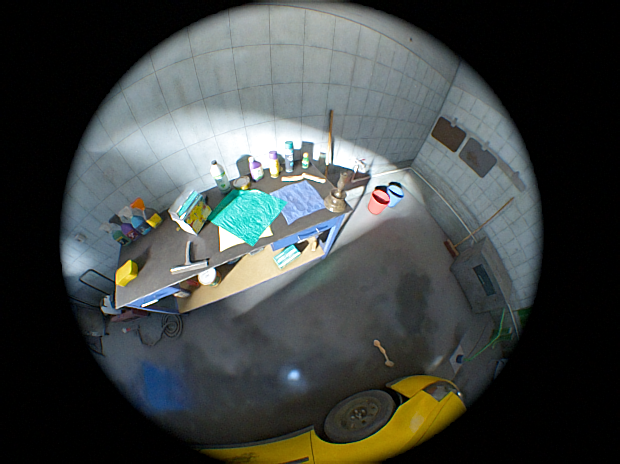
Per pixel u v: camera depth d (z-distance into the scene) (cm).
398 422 35.5
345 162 144.7
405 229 191.6
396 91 83.0
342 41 42.1
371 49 47.6
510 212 77.1
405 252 173.0
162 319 116.1
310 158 122.5
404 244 179.0
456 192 150.2
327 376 104.6
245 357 111.5
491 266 94.7
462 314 123.5
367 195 221.5
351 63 57.3
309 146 111.1
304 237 97.3
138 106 30.9
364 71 63.8
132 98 25.4
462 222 152.7
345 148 127.8
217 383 92.6
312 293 147.8
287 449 38.4
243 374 101.9
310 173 107.2
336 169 148.5
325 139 110.8
